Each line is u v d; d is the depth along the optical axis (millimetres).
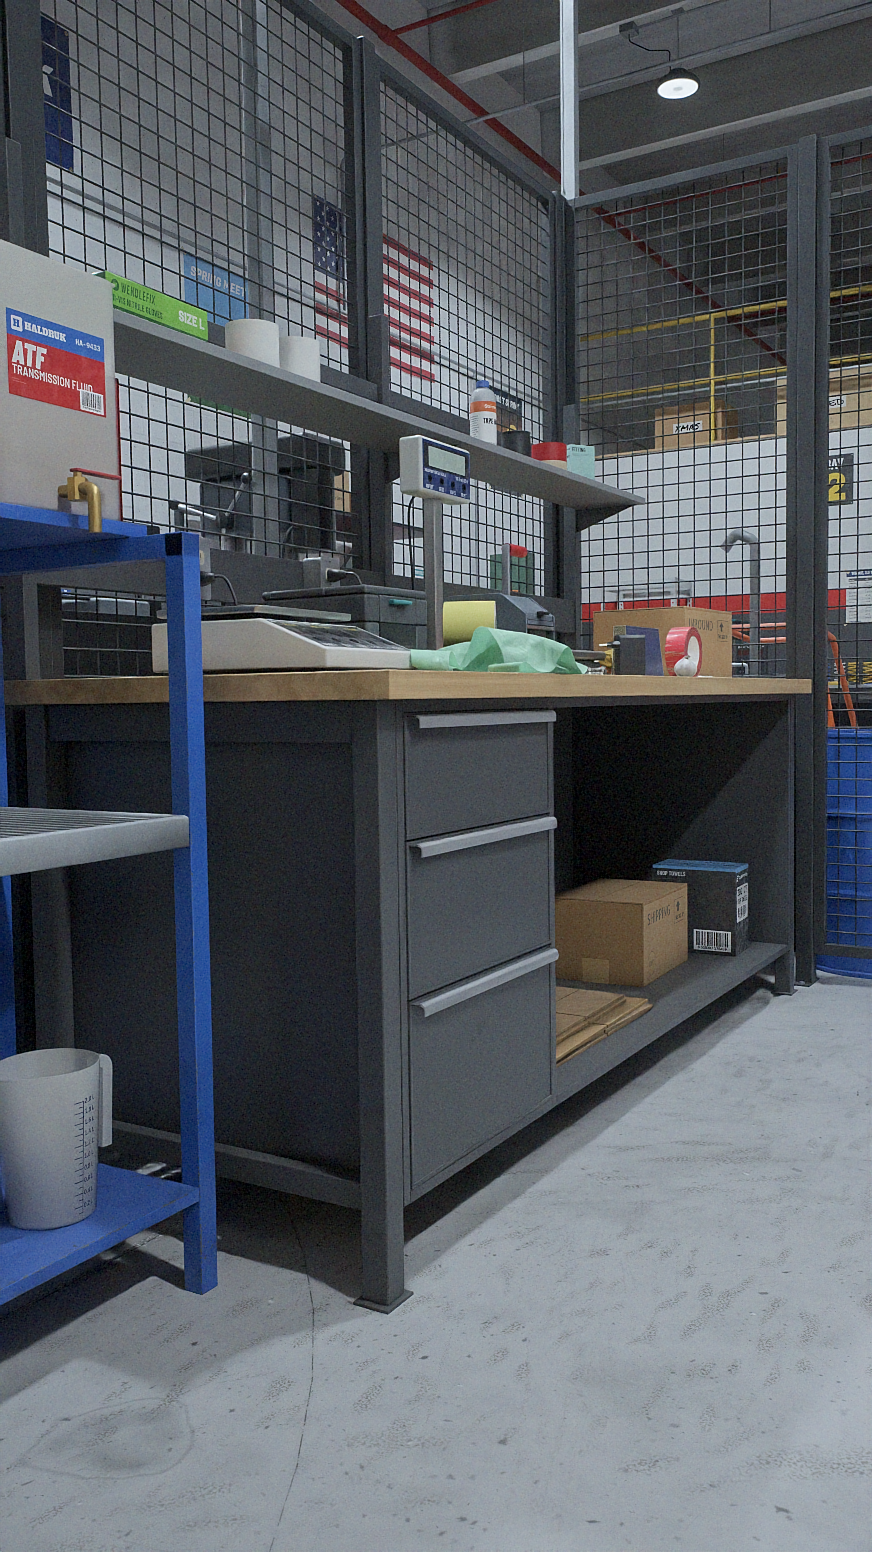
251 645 1874
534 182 3767
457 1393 1540
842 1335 1666
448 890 1876
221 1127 1952
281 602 2304
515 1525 1295
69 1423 1490
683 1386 1548
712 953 3400
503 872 2028
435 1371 1590
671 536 10583
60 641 2206
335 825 1806
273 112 7703
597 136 10601
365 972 1737
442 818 1857
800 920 3670
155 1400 1535
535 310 10830
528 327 10721
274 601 2314
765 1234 1978
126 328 1925
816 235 3549
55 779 2062
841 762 3605
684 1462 1396
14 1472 1398
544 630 2893
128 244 6670
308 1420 1487
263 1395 1542
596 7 8578
